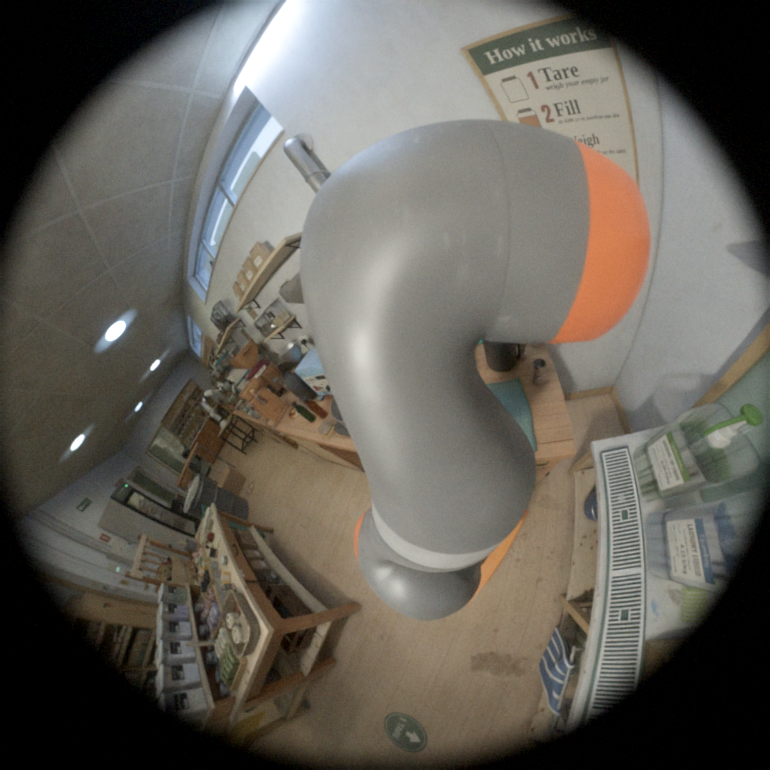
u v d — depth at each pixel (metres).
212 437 3.805
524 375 0.525
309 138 0.332
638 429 0.377
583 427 0.759
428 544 0.072
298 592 0.582
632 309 0.350
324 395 1.108
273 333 1.236
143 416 2.217
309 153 0.394
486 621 0.289
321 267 0.068
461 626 0.318
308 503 1.505
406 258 0.052
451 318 0.062
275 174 0.475
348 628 0.449
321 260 0.067
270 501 1.724
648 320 0.283
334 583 0.785
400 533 0.084
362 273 0.059
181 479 1.627
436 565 0.077
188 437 3.402
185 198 0.455
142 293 0.709
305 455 2.058
